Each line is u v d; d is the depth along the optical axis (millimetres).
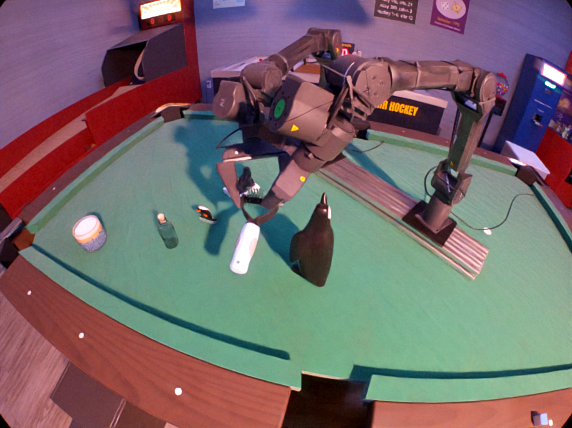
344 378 388
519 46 1787
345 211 727
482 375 351
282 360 382
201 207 631
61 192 703
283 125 273
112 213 688
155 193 767
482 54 2065
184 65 2779
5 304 1001
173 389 323
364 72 250
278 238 641
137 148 1014
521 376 300
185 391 324
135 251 584
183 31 2512
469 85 326
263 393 334
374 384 344
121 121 2052
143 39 2110
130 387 311
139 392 308
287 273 562
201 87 3328
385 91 276
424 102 1779
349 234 658
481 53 2063
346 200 765
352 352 423
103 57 2262
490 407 271
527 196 847
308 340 444
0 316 926
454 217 720
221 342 400
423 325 457
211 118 1228
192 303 491
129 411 401
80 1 1580
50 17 1347
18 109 1417
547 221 718
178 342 389
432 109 1797
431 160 1003
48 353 875
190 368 355
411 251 614
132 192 770
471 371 363
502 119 2464
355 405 476
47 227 621
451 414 280
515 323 425
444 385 326
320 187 811
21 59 1255
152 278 529
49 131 1761
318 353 424
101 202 726
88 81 2182
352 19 2313
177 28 2386
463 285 526
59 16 1439
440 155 1051
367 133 1107
